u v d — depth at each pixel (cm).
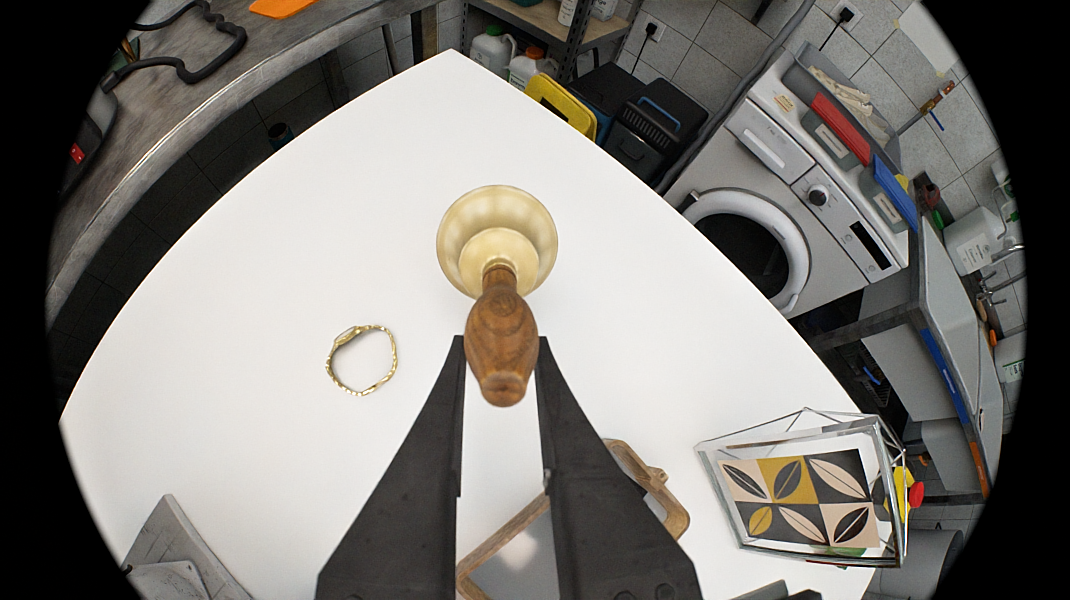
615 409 33.5
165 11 32.9
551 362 12.5
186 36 31.4
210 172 78.7
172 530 19.4
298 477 26.1
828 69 68.8
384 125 39.3
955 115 48.2
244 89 31.8
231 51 29.9
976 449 48.0
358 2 37.2
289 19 34.4
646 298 37.8
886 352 69.5
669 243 40.8
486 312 11.4
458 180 38.4
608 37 106.9
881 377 78.2
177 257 29.2
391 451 28.7
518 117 43.1
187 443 24.0
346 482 27.0
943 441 62.6
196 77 27.7
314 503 25.7
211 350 27.5
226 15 33.9
